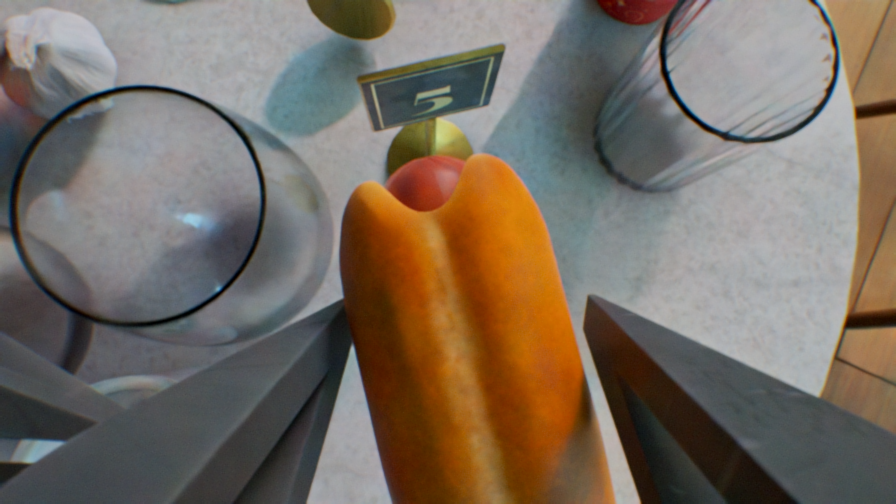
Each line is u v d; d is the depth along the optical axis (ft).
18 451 0.672
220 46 0.978
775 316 0.973
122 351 0.921
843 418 0.232
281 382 0.281
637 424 0.327
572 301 0.961
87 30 0.874
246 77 0.974
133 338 0.923
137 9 0.978
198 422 0.239
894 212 3.550
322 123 0.972
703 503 0.296
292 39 0.985
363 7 0.901
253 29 0.983
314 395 0.345
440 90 0.658
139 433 0.230
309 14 0.990
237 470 0.239
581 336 0.956
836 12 3.669
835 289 0.983
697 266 0.976
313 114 0.973
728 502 0.230
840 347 3.451
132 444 0.223
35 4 0.971
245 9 0.986
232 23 0.983
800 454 0.210
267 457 0.319
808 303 0.978
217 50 0.977
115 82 0.964
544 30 1.007
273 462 0.316
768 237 0.987
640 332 0.326
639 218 0.980
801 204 0.995
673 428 0.275
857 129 3.594
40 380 0.324
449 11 1.002
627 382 0.331
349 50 0.987
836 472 0.200
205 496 0.214
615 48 1.009
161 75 0.968
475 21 1.003
